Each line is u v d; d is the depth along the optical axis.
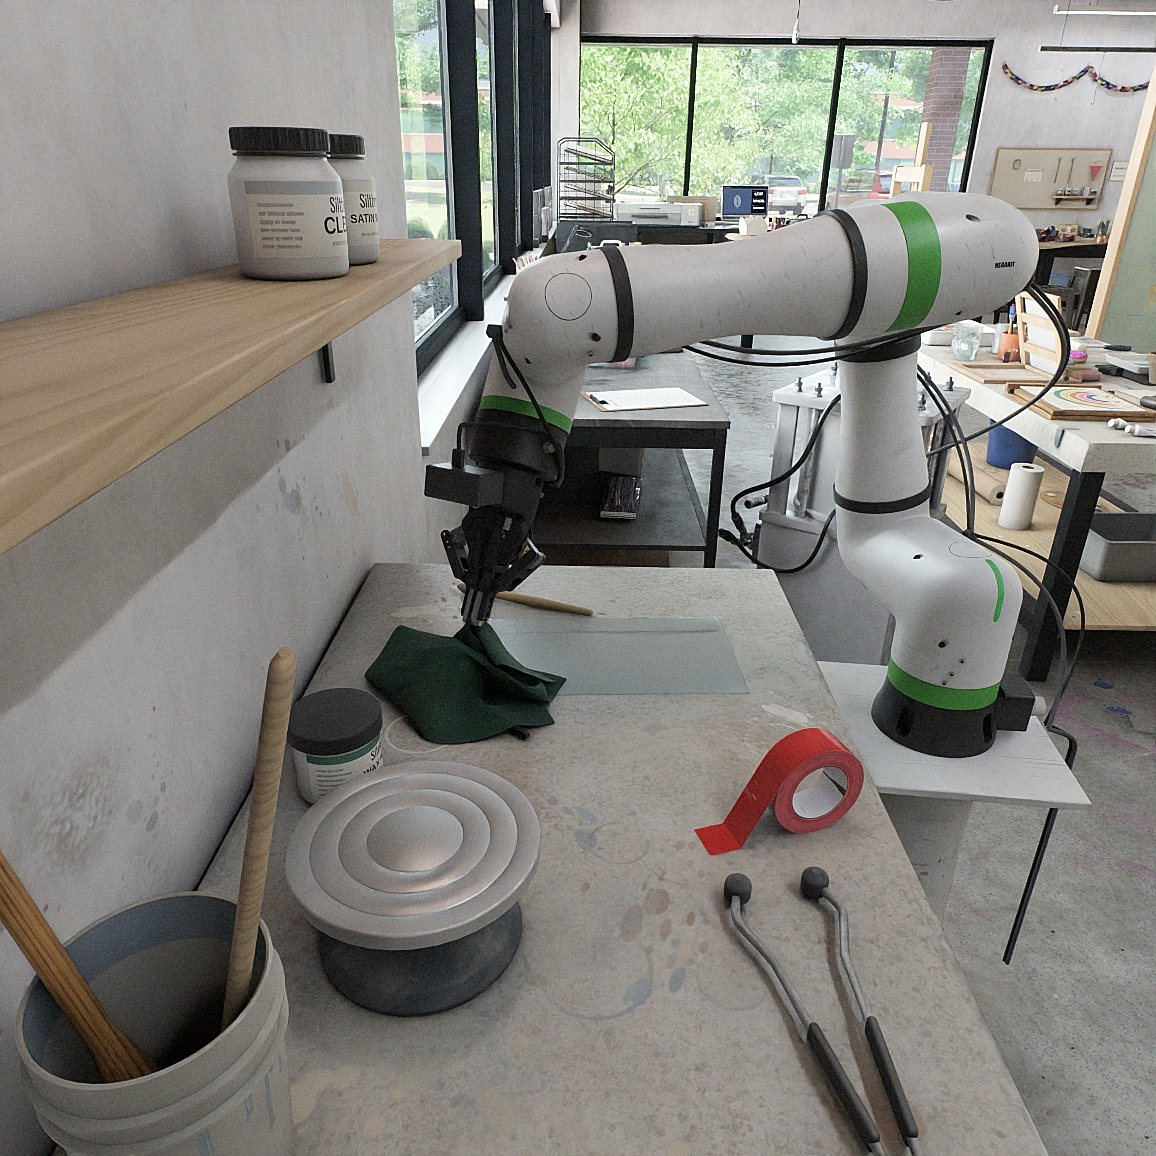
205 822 0.750
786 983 0.617
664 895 0.712
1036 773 1.064
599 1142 0.530
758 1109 0.550
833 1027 0.604
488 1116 0.544
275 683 0.356
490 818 0.653
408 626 1.129
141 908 0.491
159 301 0.553
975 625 1.021
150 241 0.639
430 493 0.871
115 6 0.586
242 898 0.408
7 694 0.487
